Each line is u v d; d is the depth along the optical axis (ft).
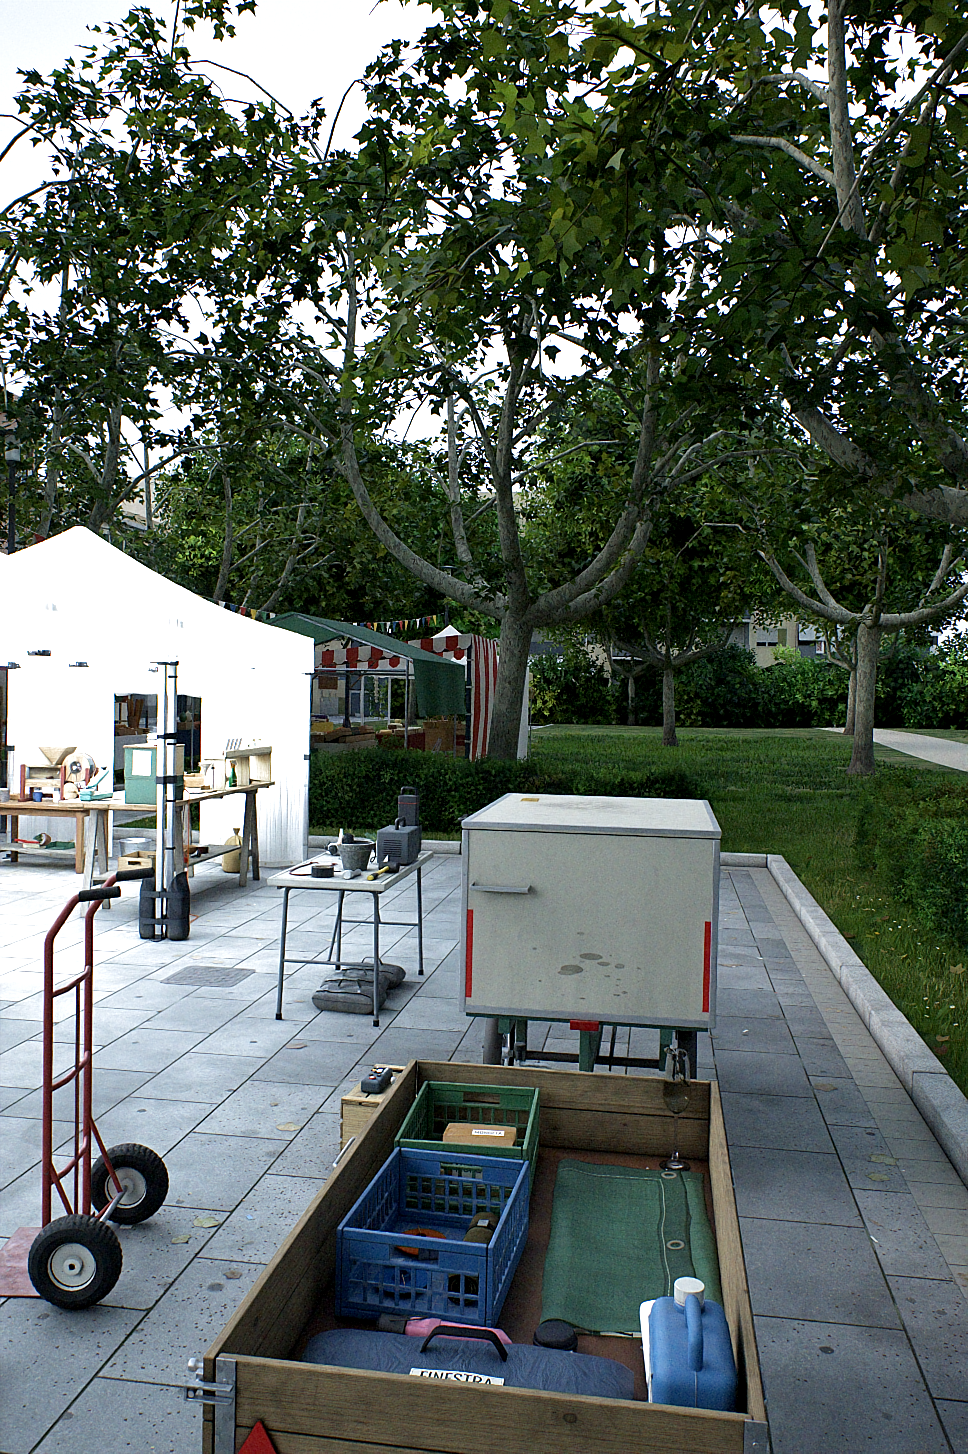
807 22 20.277
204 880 32.868
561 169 22.290
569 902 12.970
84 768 34.293
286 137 49.093
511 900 13.074
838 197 26.329
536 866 13.020
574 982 12.982
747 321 20.204
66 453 58.359
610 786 41.261
